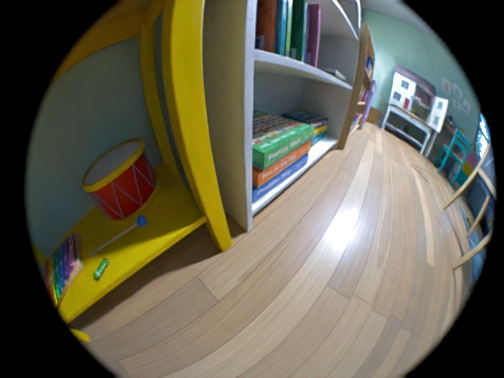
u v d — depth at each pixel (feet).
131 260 0.513
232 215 1.336
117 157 0.618
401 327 0.401
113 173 0.492
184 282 0.892
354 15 0.686
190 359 0.420
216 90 0.616
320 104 2.321
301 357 0.492
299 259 1.100
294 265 1.062
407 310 0.510
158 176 1.023
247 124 0.638
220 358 0.480
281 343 0.599
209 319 0.709
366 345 0.430
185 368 0.337
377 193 1.728
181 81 0.320
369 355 0.332
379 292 0.774
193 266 1.004
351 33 0.903
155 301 0.713
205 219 0.801
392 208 1.510
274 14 0.406
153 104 0.784
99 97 0.464
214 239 1.029
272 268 1.044
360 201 1.602
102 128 0.633
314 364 0.424
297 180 1.843
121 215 0.631
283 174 1.357
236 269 1.026
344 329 0.612
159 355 0.354
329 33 1.188
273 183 1.301
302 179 1.863
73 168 0.483
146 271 0.881
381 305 0.675
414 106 3.749
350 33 0.917
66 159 0.383
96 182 0.425
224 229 0.953
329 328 0.646
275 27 0.486
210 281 0.933
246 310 0.791
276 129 1.264
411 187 1.915
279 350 0.555
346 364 0.346
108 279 0.380
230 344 0.581
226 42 0.399
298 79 2.092
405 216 1.391
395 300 0.656
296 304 0.825
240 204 1.080
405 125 4.879
